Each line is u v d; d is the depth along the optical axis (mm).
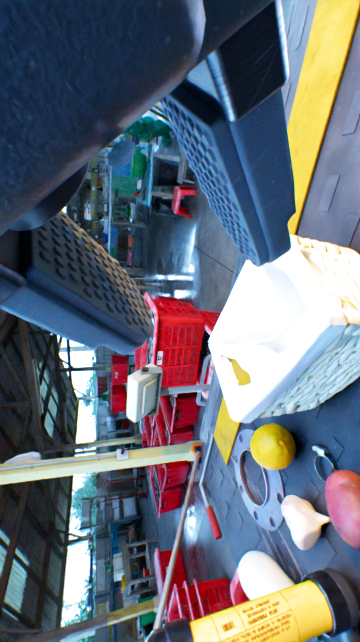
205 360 1467
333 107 398
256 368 450
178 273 3813
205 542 2885
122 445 9912
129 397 1327
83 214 8654
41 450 5433
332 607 337
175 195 3211
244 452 641
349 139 373
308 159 438
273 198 60
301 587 360
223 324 442
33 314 61
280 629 318
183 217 3574
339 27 379
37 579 5538
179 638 297
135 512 7484
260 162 52
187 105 52
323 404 420
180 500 3739
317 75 419
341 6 374
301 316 436
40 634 3219
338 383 360
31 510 6110
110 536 6688
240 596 1616
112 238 5956
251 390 425
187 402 2928
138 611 3511
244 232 68
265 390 320
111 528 6870
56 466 2014
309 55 434
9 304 57
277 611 330
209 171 64
